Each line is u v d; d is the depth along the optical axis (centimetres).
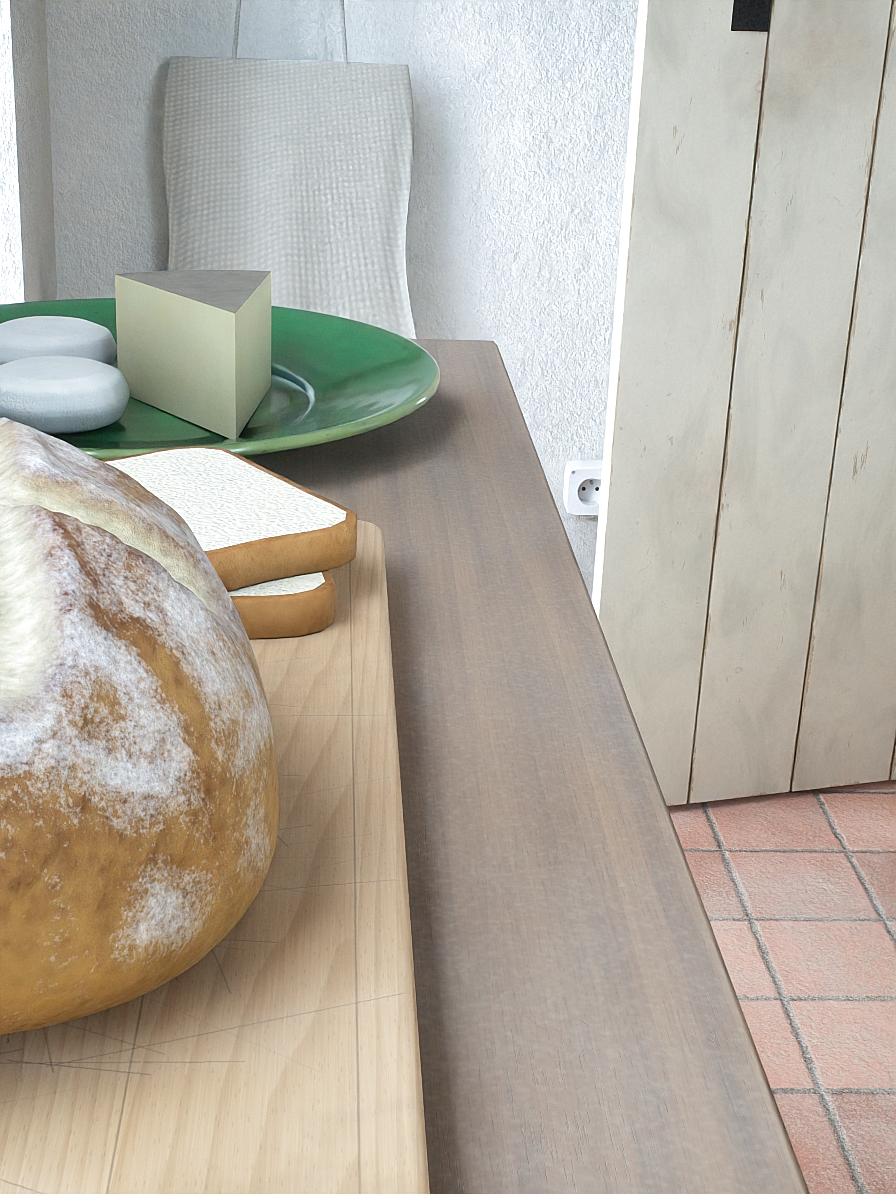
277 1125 30.3
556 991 38.2
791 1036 181.0
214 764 31.8
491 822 45.3
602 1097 34.8
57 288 228.2
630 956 39.7
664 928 40.8
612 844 44.5
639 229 194.4
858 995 188.5
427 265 229.6
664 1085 35.3
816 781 230.8
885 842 220.6
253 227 219.7
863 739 230.5
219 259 221.0
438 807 46.0
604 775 48.1
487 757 48.8
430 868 43.0
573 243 229.5
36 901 28.7
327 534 51.9
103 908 29.6
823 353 207.2
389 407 73.7
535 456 76.7
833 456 213.3
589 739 50.2
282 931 36.1
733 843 218.9
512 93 221.9
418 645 56.2
